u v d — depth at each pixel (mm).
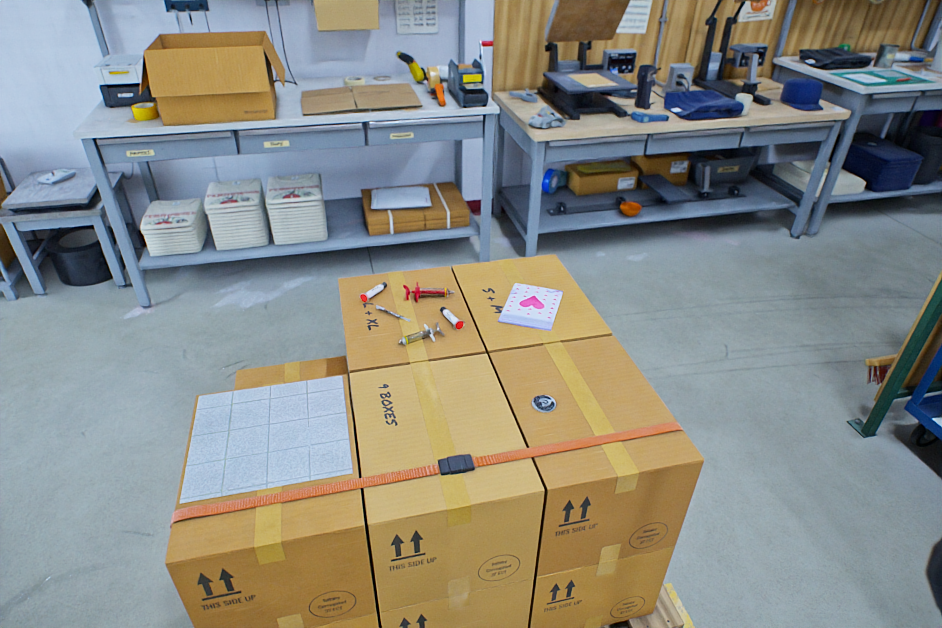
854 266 3459
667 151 3183
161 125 2579
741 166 3864
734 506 2086
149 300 3019
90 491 2108
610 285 3261
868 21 3866
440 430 1358
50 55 2966
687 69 3402
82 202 2898
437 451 1307
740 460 2257
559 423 1381
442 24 3308
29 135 3136
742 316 3033
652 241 3683
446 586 1333
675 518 1401
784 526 2022
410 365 1545
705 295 3190
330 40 3221
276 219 3095
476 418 1391
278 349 2773
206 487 1220
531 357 1577
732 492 2135
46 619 1737
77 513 2033
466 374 1518
